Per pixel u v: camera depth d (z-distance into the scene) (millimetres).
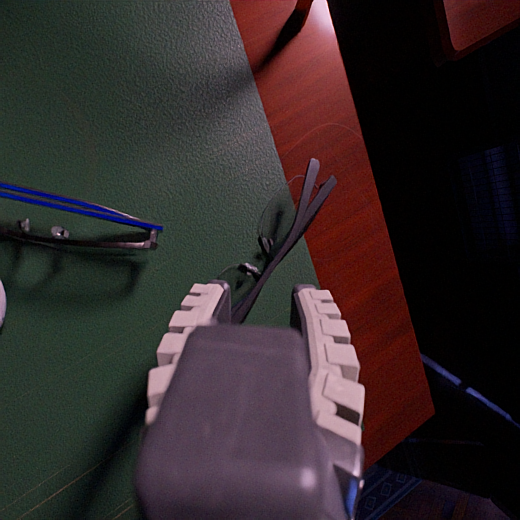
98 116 171
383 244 228
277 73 195
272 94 196
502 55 1058
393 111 1056
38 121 164
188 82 181
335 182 186
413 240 1131
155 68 176
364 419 240
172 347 97
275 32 192
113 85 172
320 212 213
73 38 164
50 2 160
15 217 166
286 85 198
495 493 1352
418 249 1141
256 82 192
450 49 246
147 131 178
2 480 177
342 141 212
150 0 172
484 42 255
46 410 180
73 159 170
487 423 1325
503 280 1266
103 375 186
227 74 187
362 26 996
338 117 209
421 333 1184
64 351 179
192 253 192
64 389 181
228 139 191
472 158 1080
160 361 97
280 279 209
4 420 174
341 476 62
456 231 1178
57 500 186
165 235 187
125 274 183
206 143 188
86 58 167
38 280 172
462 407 1279
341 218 217
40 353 176
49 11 161
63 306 176
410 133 1082
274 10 191
